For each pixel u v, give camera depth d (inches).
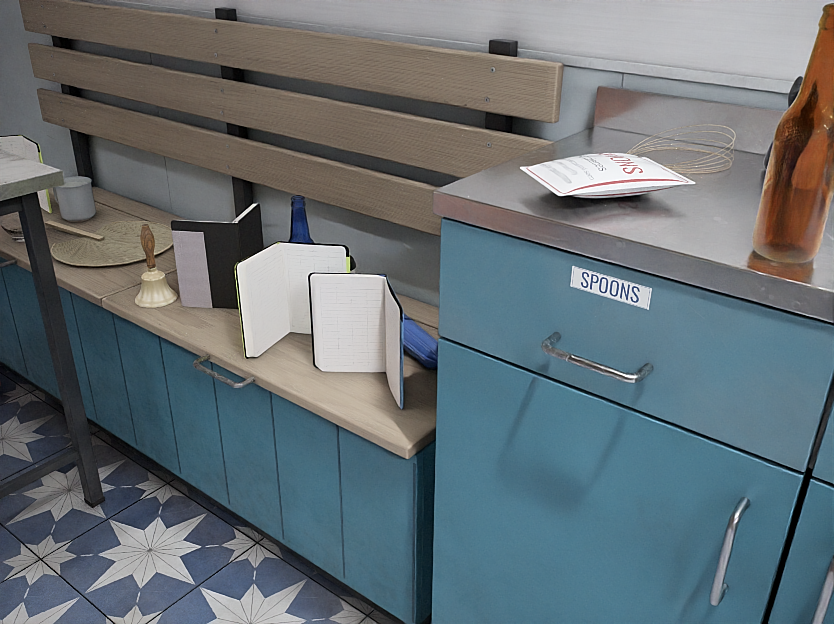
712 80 43.36
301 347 56.18
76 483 70.09
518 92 48.84
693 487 33.66
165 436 66.17
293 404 52.74
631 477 35.53
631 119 46.29
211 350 55.70
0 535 64.22
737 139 42.95
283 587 59.52
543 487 39.13
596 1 46.07
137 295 62.67
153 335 61.33
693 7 42.86
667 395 32.86
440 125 53.45
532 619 43.15
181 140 72.31
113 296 63.33
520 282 35.54
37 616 56.91
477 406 40.00
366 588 55.15
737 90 42.85
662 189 35.20
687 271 30.24
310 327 57.54
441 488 44.03
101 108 78.74
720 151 43.00
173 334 57.87
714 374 31.19
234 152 68.16
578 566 39.56
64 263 69.13
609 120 47.16
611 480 36.30
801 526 31.17
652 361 32.73
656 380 32.94
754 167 40.34
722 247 30.66
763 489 31.63
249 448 58.33
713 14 42.36
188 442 63.99
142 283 61.72
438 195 36.57
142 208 81.94
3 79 93.60
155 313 60.73
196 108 69.28
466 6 51.54
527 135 51.97
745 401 30.77
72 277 66.52
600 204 35.06
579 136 45.65
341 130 59.34
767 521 32.03
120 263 68.38
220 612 57.36
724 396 31.26
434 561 46.79
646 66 45.35
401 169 59.82
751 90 42.41
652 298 31.71
